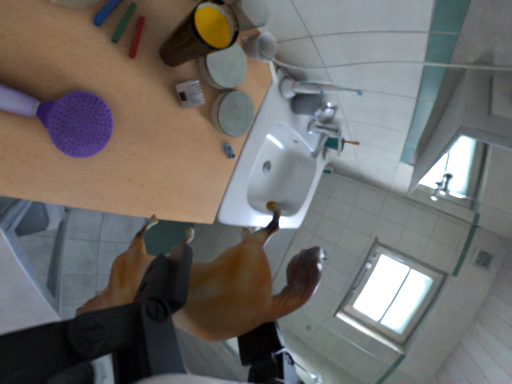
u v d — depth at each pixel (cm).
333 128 61.5
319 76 45.6
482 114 15.6
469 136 17.2
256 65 39.5
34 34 10.1
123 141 25.5
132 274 10.3
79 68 16.0
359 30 24.5
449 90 24.3
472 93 16.5
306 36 32.4
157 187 33.3
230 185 48.3
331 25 26.5
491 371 37.5
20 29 8.8
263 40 35.4
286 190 94.8
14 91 10.2
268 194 87.3
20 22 8.4
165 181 34.2
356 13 21.2
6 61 9.1
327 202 166.3
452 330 75.9
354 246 143.3
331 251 155.0
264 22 32.3
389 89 35.7
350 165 118.4
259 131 49.1
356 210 148.2
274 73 40.1
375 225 135.5
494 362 38.8
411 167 69.4
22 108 11.4
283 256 178.2
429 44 18.5
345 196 156.6
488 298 64.0
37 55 11.4
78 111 17.0
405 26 18.4
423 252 106.1
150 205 33.3
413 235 114.0
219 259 10.5
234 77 33.2
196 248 158.5
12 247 20.1
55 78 14.2
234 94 34.9
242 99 36.9
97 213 88.7
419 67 24.2
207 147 38.9
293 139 71.8
